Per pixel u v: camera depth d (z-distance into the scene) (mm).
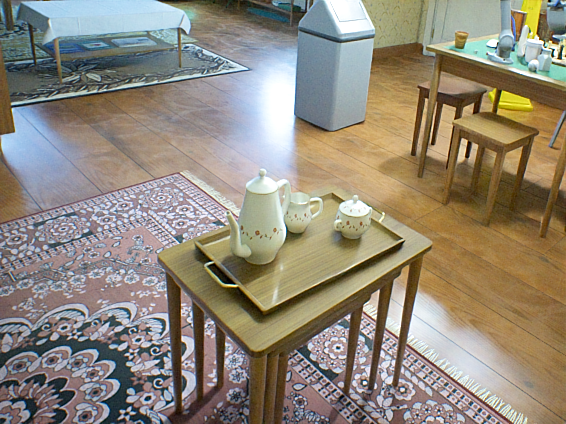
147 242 2079
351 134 3346
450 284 2042
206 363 1565
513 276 2132
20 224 2101
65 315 1682
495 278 2107
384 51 5277
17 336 1585
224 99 3698
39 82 3612
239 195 2500
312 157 2972
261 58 4801
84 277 1855
